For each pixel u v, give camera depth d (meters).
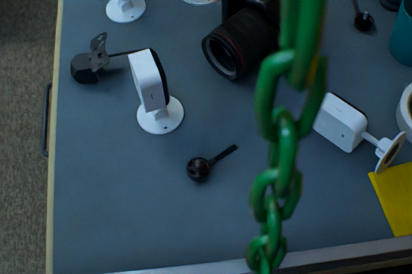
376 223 0.625
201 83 0.737
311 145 0.681
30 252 1.574
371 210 0.633
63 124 0.713
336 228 0.624
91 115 0.718
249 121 0.703
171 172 0.671
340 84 0.727
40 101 1.850
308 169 0.665
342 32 0.774
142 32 0.788
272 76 0.097
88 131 0.706
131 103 0.725
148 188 0.661
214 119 0.707
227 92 0.727
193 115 0.711
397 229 0.617
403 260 0.611
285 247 0.176
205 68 0.749
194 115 0.711
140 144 0.693
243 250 0.616
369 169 0.661
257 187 0.135
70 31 0.797
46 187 1.681
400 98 0.690
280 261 0.185
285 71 0.096
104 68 0.758
